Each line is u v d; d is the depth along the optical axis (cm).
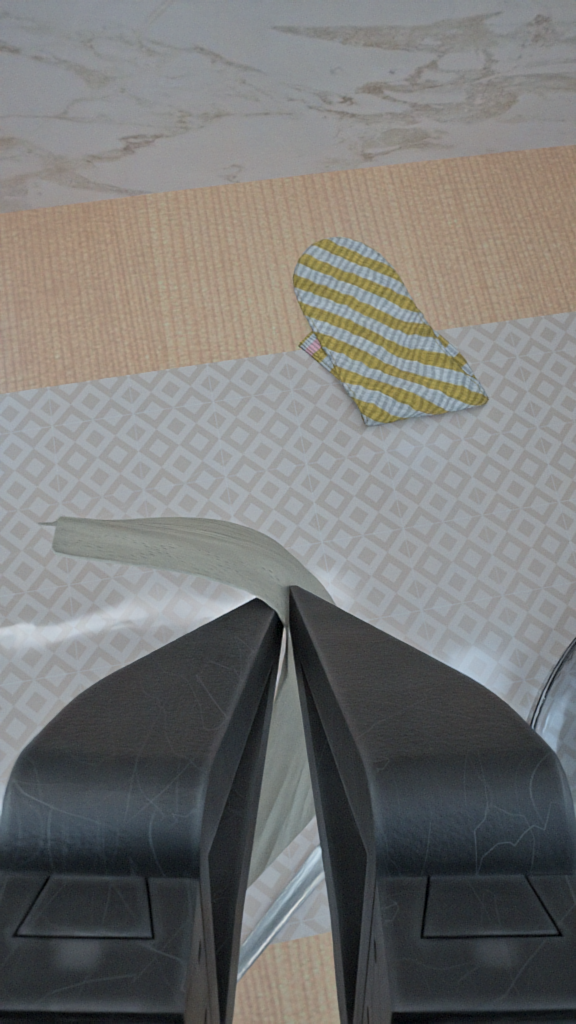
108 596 46.0
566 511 48.9
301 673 12.7
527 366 51.6
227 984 9.3
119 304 51.5
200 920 7.0
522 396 50.9
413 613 46.6
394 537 47.8
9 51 40.5
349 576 47.0
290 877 42.2
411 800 6.8
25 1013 5.8
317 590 18.2
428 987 5.9
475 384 48.6
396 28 43.8
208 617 45.9
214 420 49.4
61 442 48.5
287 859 42.5
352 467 49.0
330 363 50.5
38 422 48.8
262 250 53.1
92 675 44.7
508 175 55.9
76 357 50.2
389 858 6.7
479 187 55.5
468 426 50.1
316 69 45.7
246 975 40.8
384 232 54.0
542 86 50.4
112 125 47.1
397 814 6.8
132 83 44.2
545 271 53.8
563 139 56.2
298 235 53.6
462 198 55.1
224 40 42.5
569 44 47.2
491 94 50.4
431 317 52.3
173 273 52.3
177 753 7.3
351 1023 9.1
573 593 47.4
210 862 10.1
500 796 6.8
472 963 6.1
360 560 47.3
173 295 51.8
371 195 54.8
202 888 7.0
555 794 6.9
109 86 44.1
